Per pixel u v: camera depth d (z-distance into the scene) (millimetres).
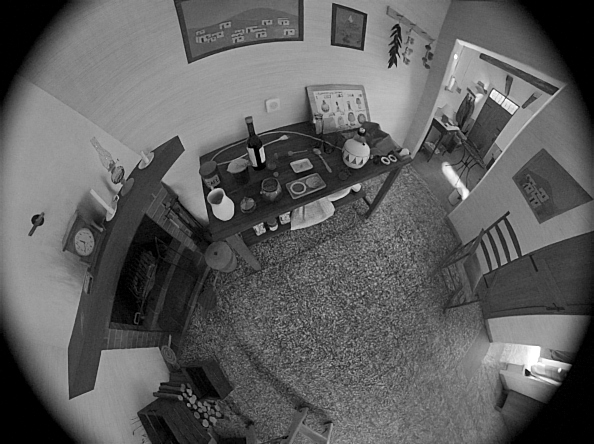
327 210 1557
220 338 1155
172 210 942
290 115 1056
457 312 1069
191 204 1292
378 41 594
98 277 355
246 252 1059
